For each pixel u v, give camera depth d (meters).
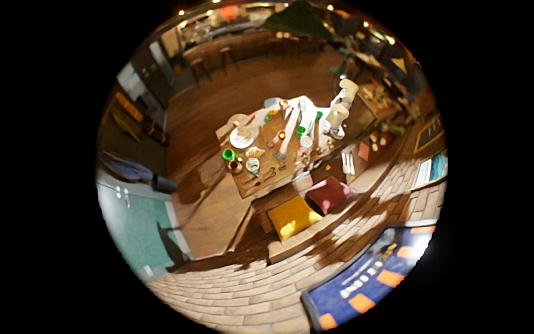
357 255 0.283
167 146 1.881
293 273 0.420
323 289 0.215
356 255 0.287
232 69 2.706
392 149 1.115
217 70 2.749
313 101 2.219
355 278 0.181
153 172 1.320
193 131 1.993
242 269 0.652
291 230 0.853
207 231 1.435
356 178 1.245
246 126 1.113
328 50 3.634
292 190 1.215
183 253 1.090
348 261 0.305
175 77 2.967
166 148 1.887
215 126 2.012
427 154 0.308
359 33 1.988
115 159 0.478
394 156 0.861
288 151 1.029
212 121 2.054
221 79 2.538
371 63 1.655
